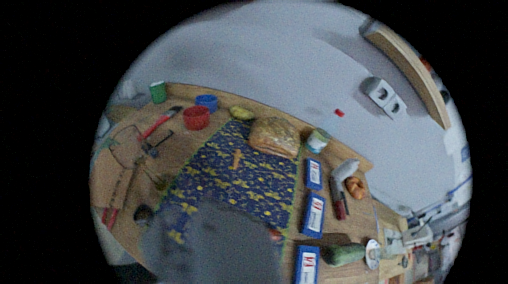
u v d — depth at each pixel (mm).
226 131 336
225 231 71
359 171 528
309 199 297
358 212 368
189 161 242
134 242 107
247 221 107
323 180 379
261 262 63
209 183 237
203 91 341
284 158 363
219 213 88
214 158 273
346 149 459
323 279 211
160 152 218
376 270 265
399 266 457
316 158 430
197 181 228
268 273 57
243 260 57
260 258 66
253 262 60
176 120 286
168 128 260
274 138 297
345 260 205
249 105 386
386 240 517
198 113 313
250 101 371
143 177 172
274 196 281
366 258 258
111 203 93
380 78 188
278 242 227
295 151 333
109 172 111
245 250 65
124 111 285
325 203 308
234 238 70
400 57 89
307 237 256
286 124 316
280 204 276
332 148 474
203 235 56
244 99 367
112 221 85
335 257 204
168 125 265
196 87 323
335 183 355
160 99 282
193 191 214
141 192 157
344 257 204
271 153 335
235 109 347
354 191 378
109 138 127
